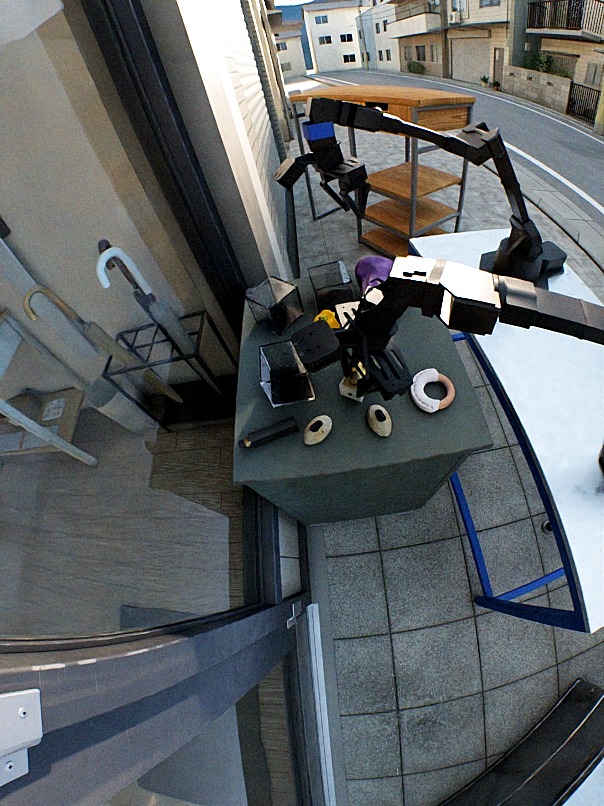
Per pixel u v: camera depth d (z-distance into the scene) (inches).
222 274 26.80
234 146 21.86
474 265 29.54
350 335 13.96
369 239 74.12
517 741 18.57
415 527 39.70
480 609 31.60
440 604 33.26
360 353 14.77
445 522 39.20
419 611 33.34
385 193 57.89
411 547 38.30
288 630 25.98
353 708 27.10
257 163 32.72
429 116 40.96
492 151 15.79
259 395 21.77
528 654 26.06
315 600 36.40
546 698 21.20
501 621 29.90
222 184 21.52
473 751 19.57
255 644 17.81
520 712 21.26
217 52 17.44
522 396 20.77
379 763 21.32
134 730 5.57
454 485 37.03
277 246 40.47
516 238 24.93
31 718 2.63
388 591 35.62
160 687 7.30
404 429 18.58
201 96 15.23
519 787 11.62
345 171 16.22
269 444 19.58
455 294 9.98
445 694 25.97
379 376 14.30
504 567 33.87
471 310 10.00
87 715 4.06
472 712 23.39
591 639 23.83
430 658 29.42
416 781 18.47
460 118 44.16
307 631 33.23
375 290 13.52
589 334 9.18
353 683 29.24
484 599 29.13
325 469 18.08
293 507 28.26
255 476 18.53
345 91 50.00
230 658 13.94
